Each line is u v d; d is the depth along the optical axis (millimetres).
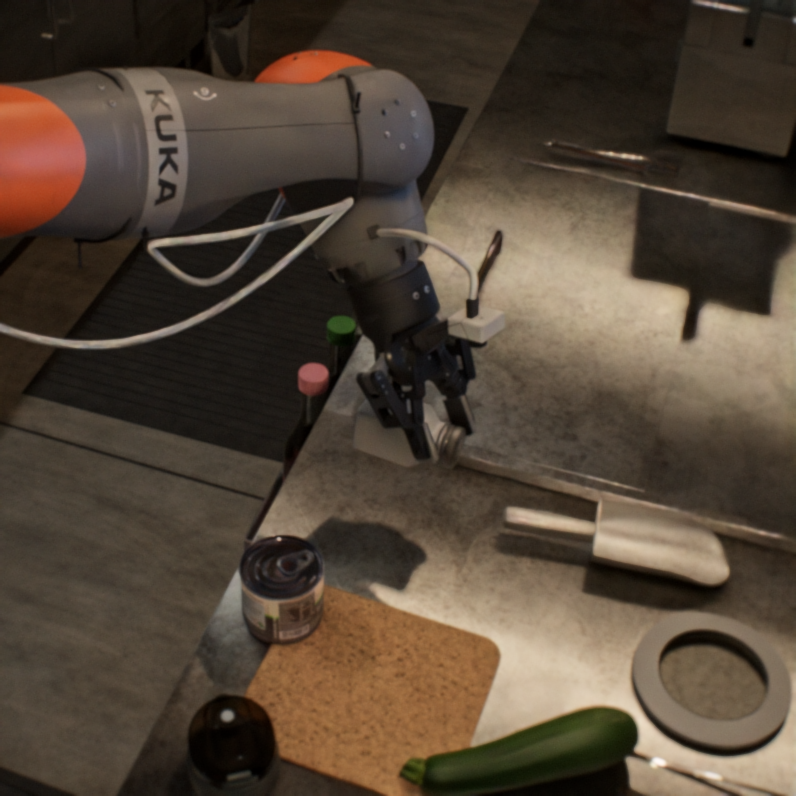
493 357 1442
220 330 2907
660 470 1314
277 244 3169
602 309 1510
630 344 1461
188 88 1019
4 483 2540
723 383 1419
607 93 1942
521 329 1481
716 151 1816
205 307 2971
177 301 2988
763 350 1464
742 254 1609
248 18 3731
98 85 978
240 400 2731
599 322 1492
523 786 1042
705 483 1300
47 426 2668
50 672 2193
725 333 1487
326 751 1064
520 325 1486
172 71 1035
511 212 1665
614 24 2126
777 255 1608
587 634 1163
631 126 1867
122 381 2775
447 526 1265
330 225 1100
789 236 1641
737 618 1176
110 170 962
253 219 3248
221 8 3866
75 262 3111
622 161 1755
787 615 1178
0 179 882
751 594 1198
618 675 1128
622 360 1439
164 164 992
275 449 2615
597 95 1937
